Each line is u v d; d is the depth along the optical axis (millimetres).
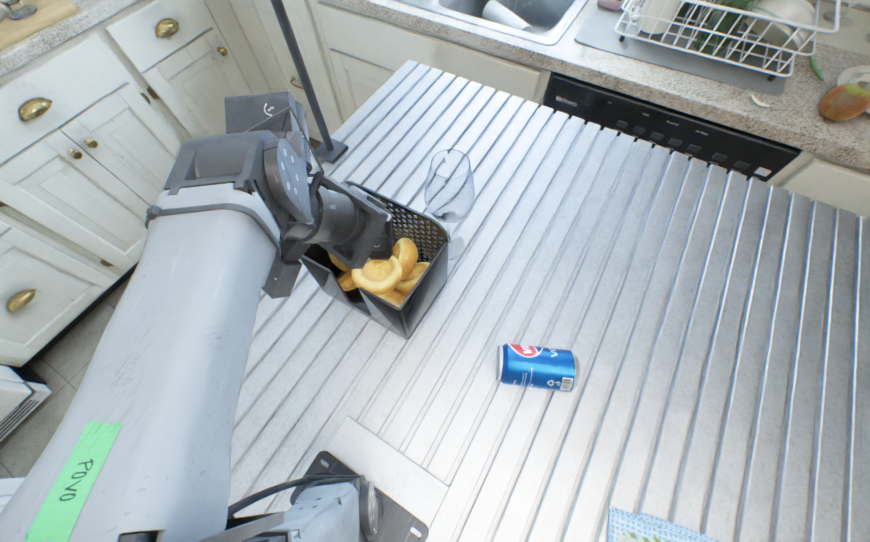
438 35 1027
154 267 174
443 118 881
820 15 955
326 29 1253
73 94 1141
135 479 117
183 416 136
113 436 127
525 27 1113
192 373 145
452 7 1137
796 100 802
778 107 793
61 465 121
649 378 573
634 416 549
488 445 533
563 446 530
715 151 877
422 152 827
